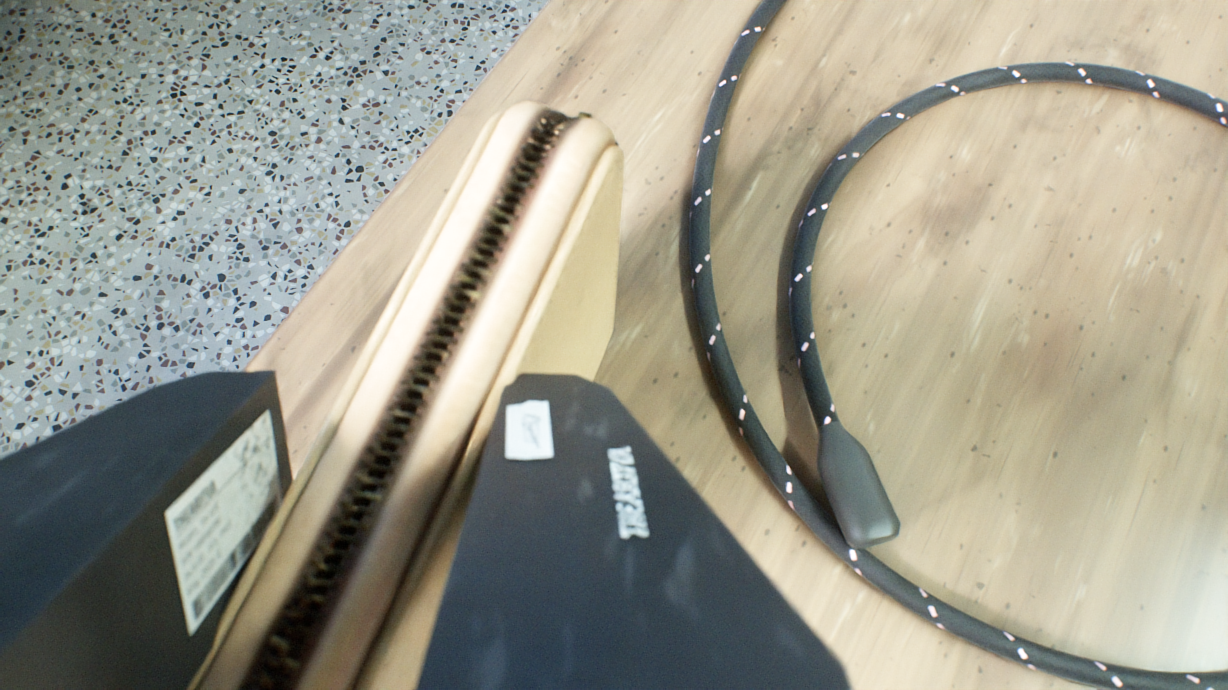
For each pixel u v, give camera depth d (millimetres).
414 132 1318
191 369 1159
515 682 62
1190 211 232
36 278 1209
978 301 220
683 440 204
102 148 1297
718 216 229
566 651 65
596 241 135
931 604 185
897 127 242
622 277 221
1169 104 246
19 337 1173
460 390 110
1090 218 231
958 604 190
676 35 253
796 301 213
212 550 98
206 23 1396
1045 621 189
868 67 250
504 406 107
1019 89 248
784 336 215
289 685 95
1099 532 197
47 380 1149
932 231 228
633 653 65
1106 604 191
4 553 77
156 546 87
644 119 241
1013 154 239
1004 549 195
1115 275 224
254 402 111
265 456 113
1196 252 227
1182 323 219
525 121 127
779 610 70
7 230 1238
